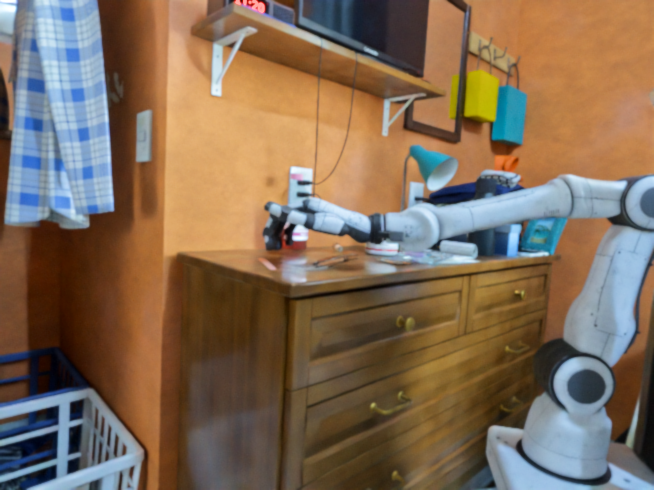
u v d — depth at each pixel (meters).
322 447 0.815
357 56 1.102
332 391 0.810
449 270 1.020
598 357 0.800
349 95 1.360
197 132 1.028
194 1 0.989
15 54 1.227
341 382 0.825
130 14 1.125
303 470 0.780
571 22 1.925
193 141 1.023
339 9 1.152
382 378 0.919
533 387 1.555
